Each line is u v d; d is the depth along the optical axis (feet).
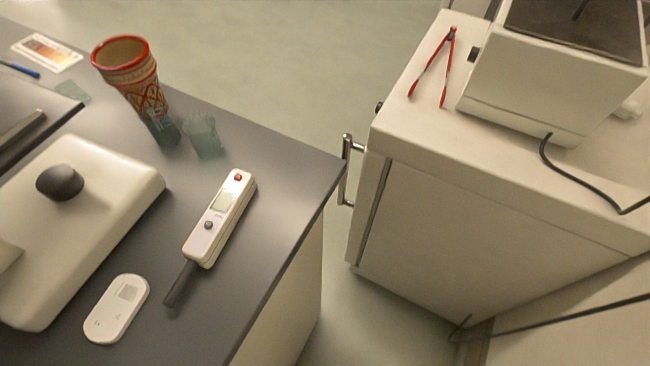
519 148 1.892
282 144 1.663
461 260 2.659
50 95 1.050
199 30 7.356
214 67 6.613
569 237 1.874
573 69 1.535
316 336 3.826
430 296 3.561
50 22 7.464
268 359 2.023
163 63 6.661
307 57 6.855
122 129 1.702
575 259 1.991
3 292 1.065
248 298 1.230
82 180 1.302
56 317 1.176
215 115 1.771
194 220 1.410
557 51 1.511
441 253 2.729
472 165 1.821
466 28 2.600
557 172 1.798
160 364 1.100
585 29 1.569
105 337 1.115
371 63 6.780
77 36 7.160
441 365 3.677
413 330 3.882
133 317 1.177
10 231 1.189
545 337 2.261
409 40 7.280
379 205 2.624
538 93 1.701
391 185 2.333
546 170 1.805
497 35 1.585
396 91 2.153
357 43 7.175
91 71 1.965
